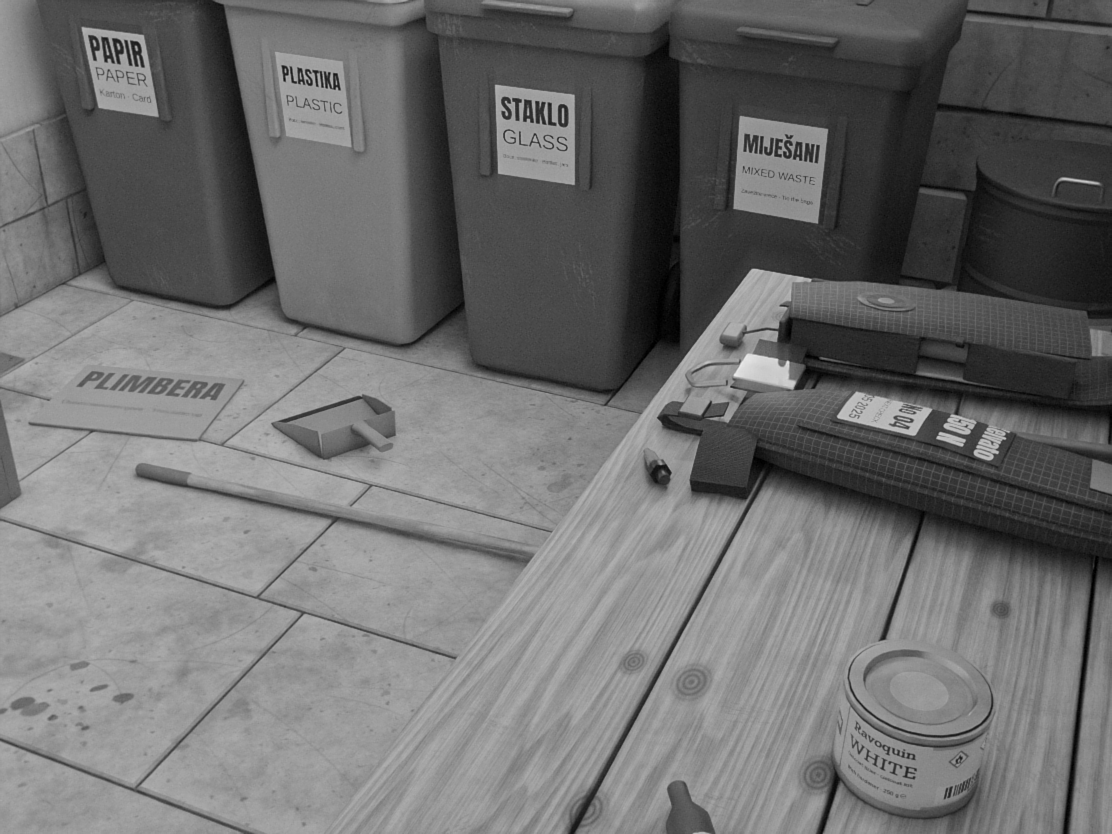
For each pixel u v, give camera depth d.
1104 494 0.931
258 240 3.293
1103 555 0.931
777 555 0.957
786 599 0.911
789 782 0.760
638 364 3.076
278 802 1.858
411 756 0.773
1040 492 0.933
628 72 2.481
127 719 1.999
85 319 3.211
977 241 2.523
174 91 2.941
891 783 0.730
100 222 3.243
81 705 2.024
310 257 3.050
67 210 3.346
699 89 2.451
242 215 3.197
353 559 2.368
